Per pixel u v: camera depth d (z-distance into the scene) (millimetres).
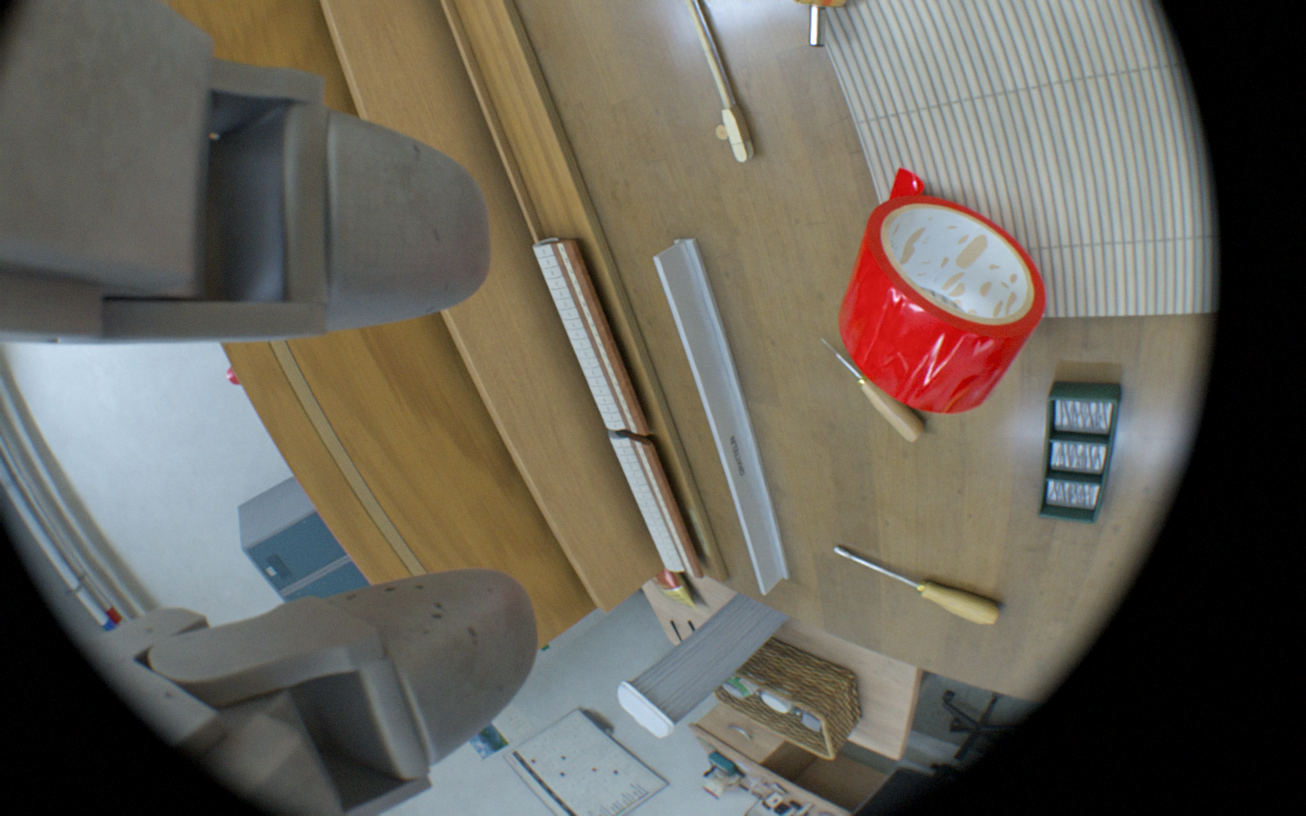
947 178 258
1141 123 150
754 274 414
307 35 535
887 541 403
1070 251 209
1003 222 239
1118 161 169
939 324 195
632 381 602
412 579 66
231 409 2425
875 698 691
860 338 238
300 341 545
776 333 421
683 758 2265
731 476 490
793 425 448
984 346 189
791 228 368
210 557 2282
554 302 660
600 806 2033
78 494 1865
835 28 273
